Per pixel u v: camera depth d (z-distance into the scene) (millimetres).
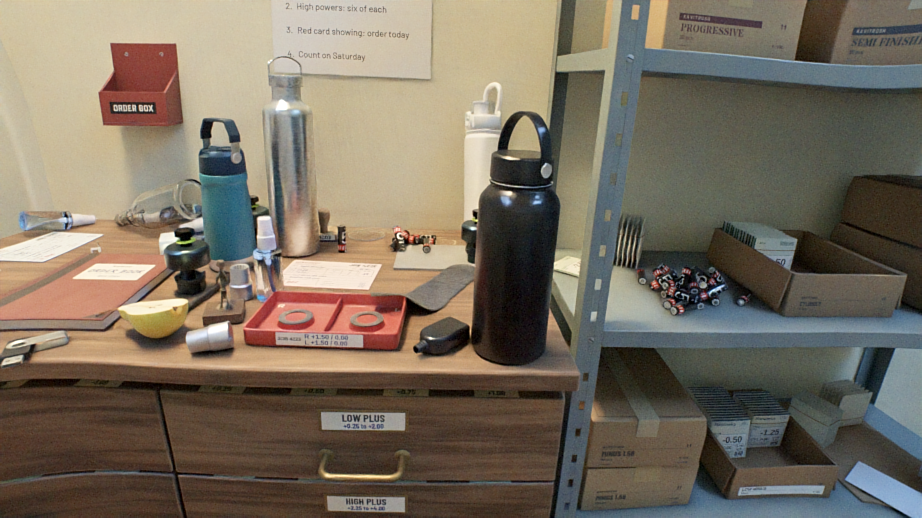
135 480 593
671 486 877
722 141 1023
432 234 1015
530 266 524
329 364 549
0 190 946
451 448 594
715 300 816
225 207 744
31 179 949
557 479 819
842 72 621
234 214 753
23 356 515
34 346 541
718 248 975
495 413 581
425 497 616
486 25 935
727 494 908
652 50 605
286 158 797
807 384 1226
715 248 985
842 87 629
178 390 557
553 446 600
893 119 1023
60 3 889
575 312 741
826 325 763
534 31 942
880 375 1192
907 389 1244
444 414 579
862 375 1219
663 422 826
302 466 594
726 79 730
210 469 591
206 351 561
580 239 1077
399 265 829
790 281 775
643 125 1006
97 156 976
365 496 610
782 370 1208
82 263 740
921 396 1251
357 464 596
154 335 558
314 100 964
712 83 985
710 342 737
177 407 562
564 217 1060
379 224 1047
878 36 663
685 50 660
